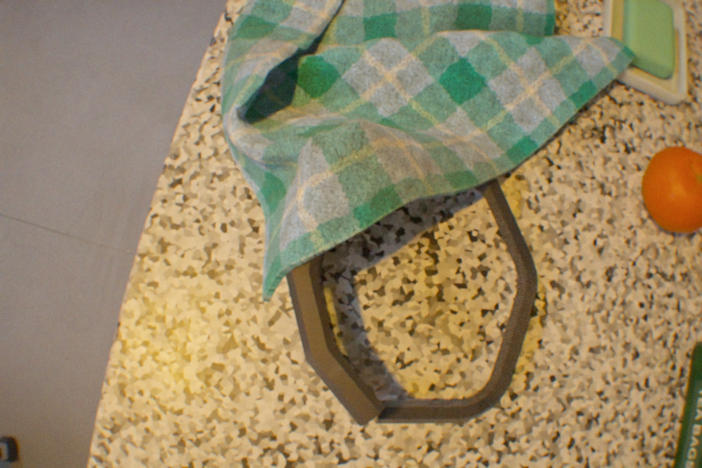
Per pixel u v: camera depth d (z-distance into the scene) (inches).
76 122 52.32
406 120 13.98
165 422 12.53
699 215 12.26
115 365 12.76
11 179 50.79
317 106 14.08
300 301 10.60
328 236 10.53
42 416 45.98
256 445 12.52
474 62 13.58
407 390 12.93
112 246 49.80
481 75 13.66
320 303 10.75
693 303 13.62
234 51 13.70
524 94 13.78
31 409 46.05
